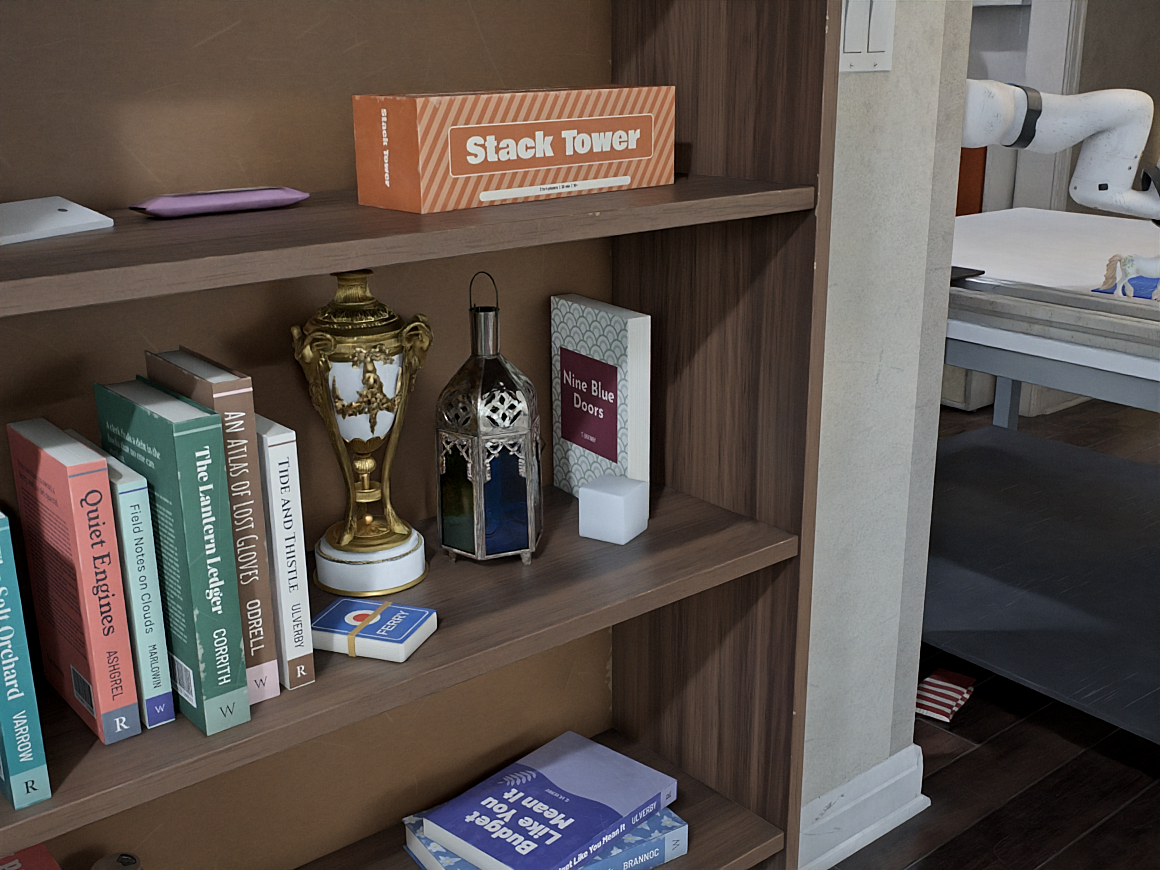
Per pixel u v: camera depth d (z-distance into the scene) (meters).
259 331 1.090
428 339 1.046
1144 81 4.064
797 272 1.133
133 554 0.834
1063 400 4.175
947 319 1.868
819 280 1.123
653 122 1.089
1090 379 1.703
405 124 0.932
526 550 1.124
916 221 1.687
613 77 1.271
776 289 1.157
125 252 0.782
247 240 0.825
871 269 1.649
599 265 1.319
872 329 1.680
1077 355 1.701
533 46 1.203
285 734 0.876
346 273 1.048
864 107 1.566
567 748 1.349
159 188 1.006
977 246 2.516
